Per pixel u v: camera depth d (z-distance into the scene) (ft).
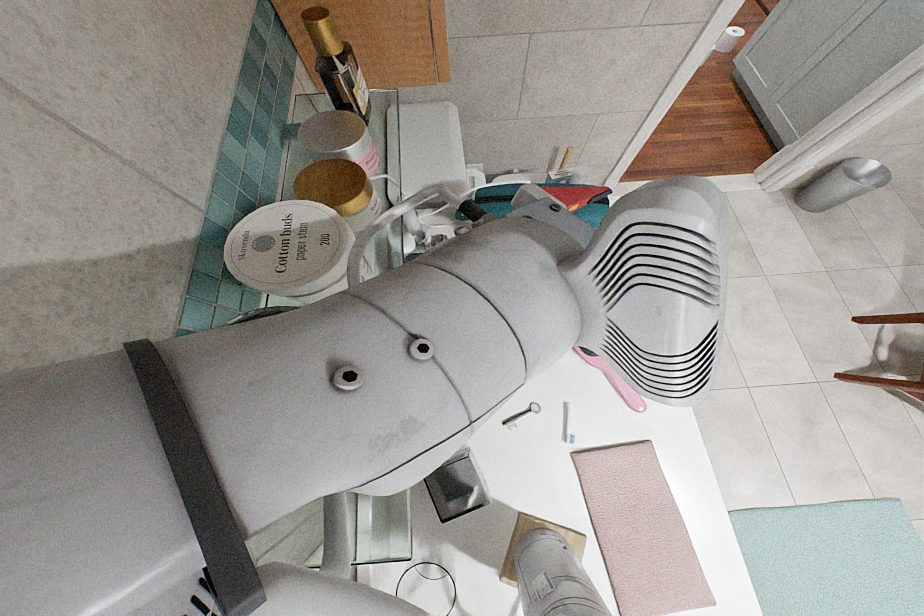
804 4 5.282
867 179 5.117
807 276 5.162
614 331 0.357
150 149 0.644
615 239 0.301
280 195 1.107
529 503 1.718
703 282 0.277
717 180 5.885
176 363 0.203
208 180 0.788
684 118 6.490
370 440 0.209
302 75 1.382
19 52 0.459
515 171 4.487
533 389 1.935
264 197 1.012
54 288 0.470
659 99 3.684
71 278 0.492
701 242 0.256
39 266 0.456
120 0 0.615
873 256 5.274
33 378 0.186
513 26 2.850
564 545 1.480
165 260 0.651
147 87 0.652
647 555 1.602
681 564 1.583
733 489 4.093
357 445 0.201
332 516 0.294
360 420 0.207
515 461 1.793
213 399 0.181
